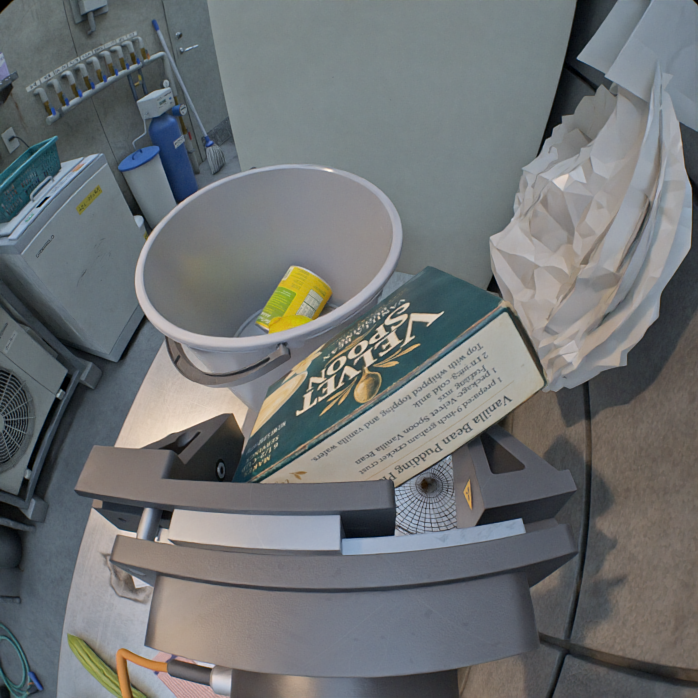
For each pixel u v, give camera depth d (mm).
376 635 50
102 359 1472
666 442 154
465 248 640
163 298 345
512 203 522
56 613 823
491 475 98
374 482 73
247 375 267
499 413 101
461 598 54
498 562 56
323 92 432
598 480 224
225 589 58
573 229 185
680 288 158
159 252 346
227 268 474
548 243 213
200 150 2317
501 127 413
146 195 1711
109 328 1317
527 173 258
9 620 717
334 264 504
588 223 168
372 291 282
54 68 806
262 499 71
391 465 106
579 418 283
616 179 140
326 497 71
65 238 950
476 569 55
